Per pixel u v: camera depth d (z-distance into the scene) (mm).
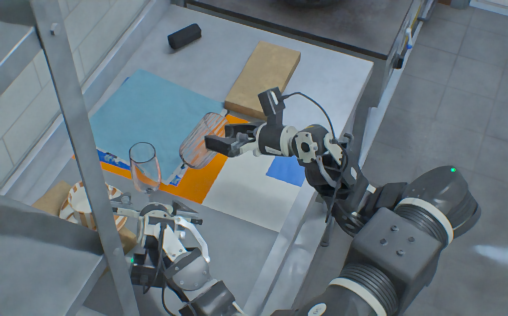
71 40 1665
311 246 2300
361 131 2234
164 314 1443
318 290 2427
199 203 1608
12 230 997
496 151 2800
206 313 1183
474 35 3204
